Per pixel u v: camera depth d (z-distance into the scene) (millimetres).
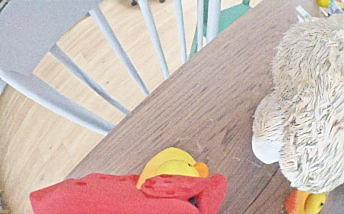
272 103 107
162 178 50
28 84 101
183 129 141
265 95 147
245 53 167
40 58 104
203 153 132
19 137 879
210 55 166
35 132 894
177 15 234
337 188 83
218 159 130
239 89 151
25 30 71
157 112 147
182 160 102
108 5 1329
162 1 1231
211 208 54
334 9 916
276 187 112
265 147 106
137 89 966
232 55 166
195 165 98
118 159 134
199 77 158
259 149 110
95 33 1179
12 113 970
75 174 128
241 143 133
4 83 1095
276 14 199
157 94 153
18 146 849
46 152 839
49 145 857
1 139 869
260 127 118
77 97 973
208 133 138
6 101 1034
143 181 109
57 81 1037
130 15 1225
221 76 157
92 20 1259
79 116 192
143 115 147
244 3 609
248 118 141
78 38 1184
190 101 149
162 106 149
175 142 137
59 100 150
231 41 173
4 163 771
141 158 134
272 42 173
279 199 106
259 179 119
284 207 101
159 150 135
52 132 891
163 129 142
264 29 182
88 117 212
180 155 115
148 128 143
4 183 678
